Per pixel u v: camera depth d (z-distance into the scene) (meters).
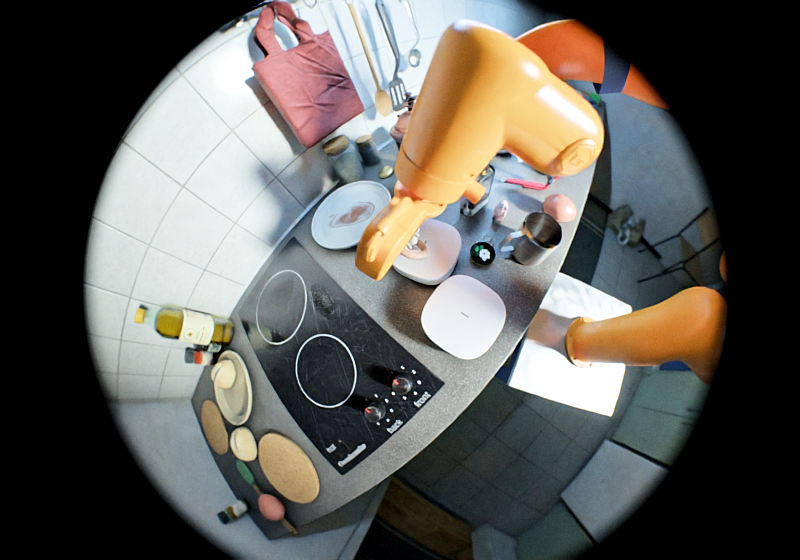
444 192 0.139
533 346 0.332
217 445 0.285
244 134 0.210
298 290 0.370
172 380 0.289
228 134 0.185
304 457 0.252
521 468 0.755
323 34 0.122
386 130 0.454
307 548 0.207
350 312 0.329
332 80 0.212
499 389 0.976
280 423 0.292
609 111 0.494
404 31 0.208
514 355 0.365
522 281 0.290
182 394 0.333
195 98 0.093
